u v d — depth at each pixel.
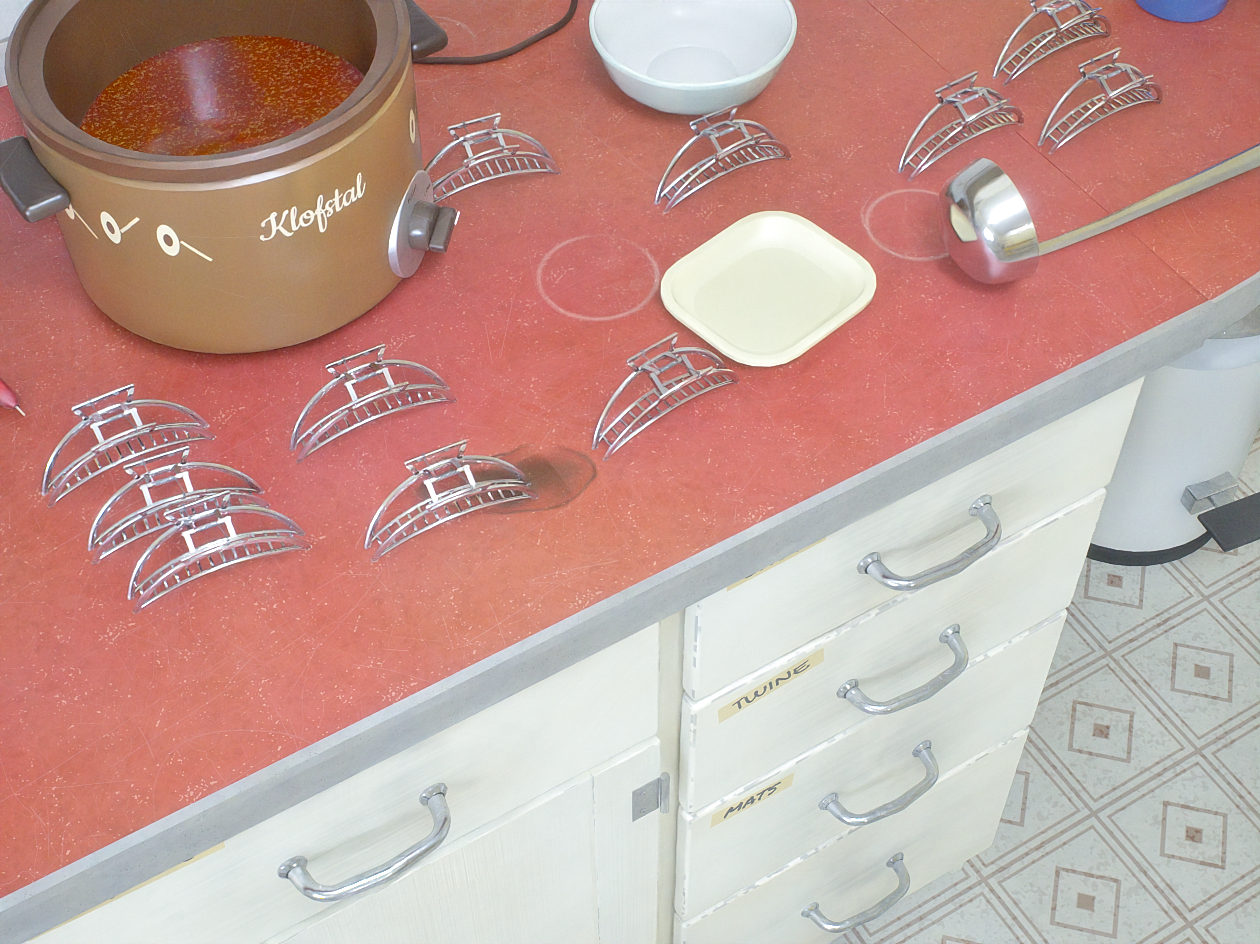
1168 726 2.026
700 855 1.409
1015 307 1.177
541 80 1.329
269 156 1.008
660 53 1.339
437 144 1.284
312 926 1.149
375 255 1.119
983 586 1.346
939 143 1.238
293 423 1.117
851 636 1.282
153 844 0.940
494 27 1.370
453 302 1.183
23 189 1.049
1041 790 1.975
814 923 1.664
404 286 1.193
